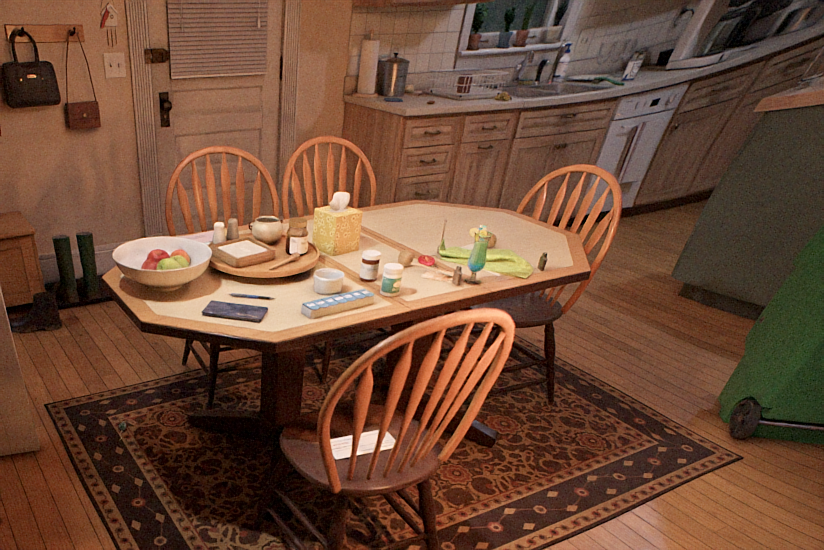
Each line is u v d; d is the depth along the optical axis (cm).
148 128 353.9
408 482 164.3
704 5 438.4
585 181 450.5
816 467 242.5
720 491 230.9
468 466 241.3
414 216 244.7
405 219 241.5
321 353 289.2
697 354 317.1
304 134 399.3
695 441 255.3
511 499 226.0
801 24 476.3
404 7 380.7
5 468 240.1
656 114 445.1
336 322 169.2
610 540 210.4
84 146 346.3
